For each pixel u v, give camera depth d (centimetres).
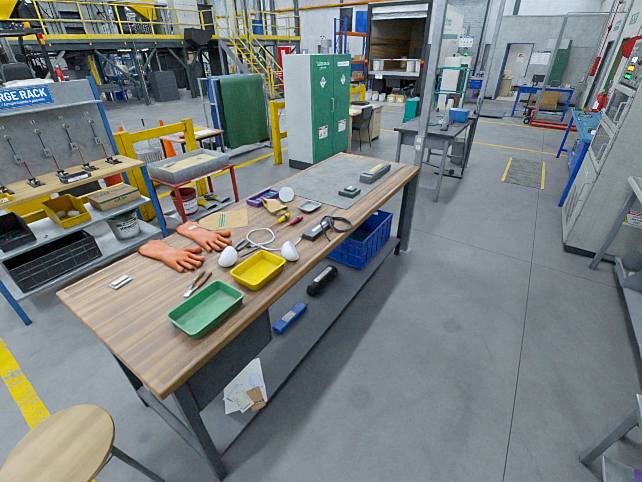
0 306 240.8
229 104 507.2
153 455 150.7
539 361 195.5
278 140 518.0
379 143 655.0
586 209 275.6
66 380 185.6
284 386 183.6
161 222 295.3
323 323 200.5
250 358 137.0
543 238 324.3
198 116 954.1
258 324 134.4
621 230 267.1
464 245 314.0
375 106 627.9
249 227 170.1
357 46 1889.3
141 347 101.3
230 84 498.3
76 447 96.3
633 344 204.5
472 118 427.8
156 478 121.7
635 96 223.8
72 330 220.2
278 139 517.2
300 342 187.5
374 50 1224.2
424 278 269.5
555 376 186.0
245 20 1283.2
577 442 153.0
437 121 417.4
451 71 877.7
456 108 422.5
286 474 144.2
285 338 190.2
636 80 231.6
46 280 230.7
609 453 147.8
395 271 278.3
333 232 164.8
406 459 149.2
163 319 112.1
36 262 222.4
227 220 177.0
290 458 150.2
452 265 285.2
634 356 196.3
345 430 161.6
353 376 189.0
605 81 725.7
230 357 124.2
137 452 151.7
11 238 222.9
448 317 229.9
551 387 179.8
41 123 230.7
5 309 238.0
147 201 279.2
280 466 147.2
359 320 228.5
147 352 99.6
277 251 149.8
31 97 220.9
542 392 177.3
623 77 272.9
